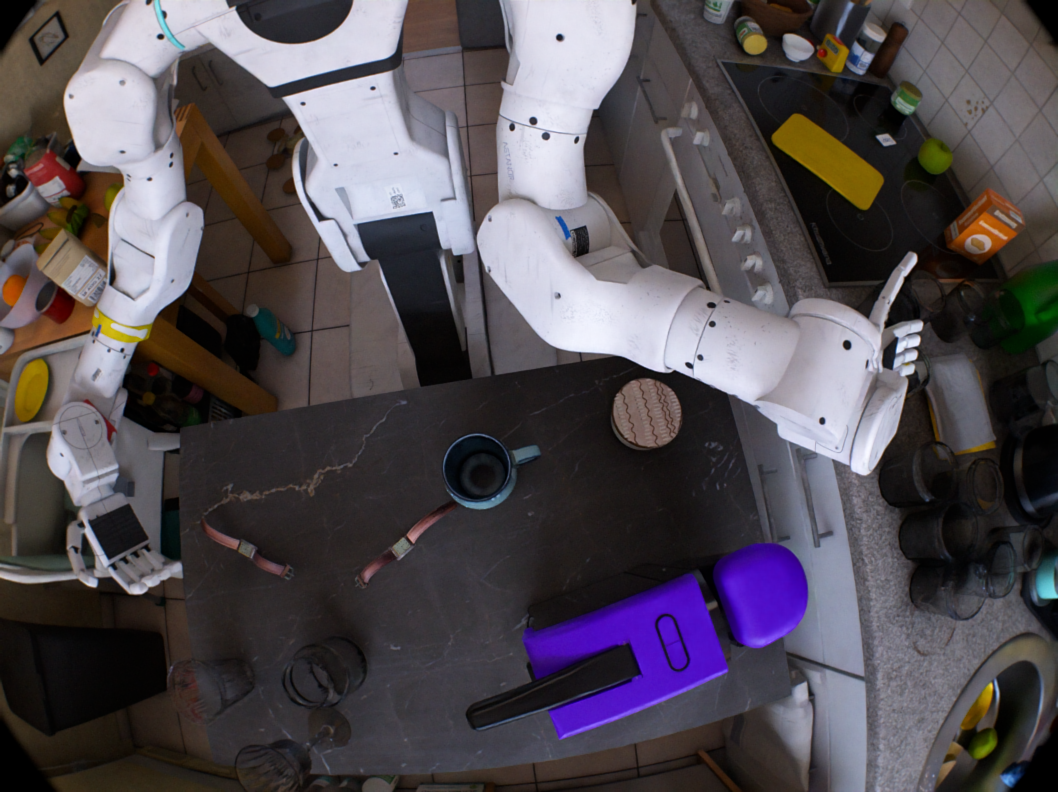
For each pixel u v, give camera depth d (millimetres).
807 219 722
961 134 743
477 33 2022
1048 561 478
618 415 652
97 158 358
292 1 288
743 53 886
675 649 385
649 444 640
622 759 1168
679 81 998
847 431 365
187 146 1008
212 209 1805
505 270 453
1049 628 465
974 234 653
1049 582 458
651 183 1343
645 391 664
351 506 671
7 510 679
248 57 335
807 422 335
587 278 410
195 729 1146
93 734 916
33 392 767
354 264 710
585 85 362
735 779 996
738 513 667
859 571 564
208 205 1814
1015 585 517
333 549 651
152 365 1029
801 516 756
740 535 657
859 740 531
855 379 322
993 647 487
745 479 684
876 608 528
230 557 641
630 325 411
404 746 559
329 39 343
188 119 997
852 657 588
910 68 826
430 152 540
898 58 852
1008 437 591
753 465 935
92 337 515
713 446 700
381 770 545
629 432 645
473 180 1814
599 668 379
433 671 597
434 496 678
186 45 301
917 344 512
